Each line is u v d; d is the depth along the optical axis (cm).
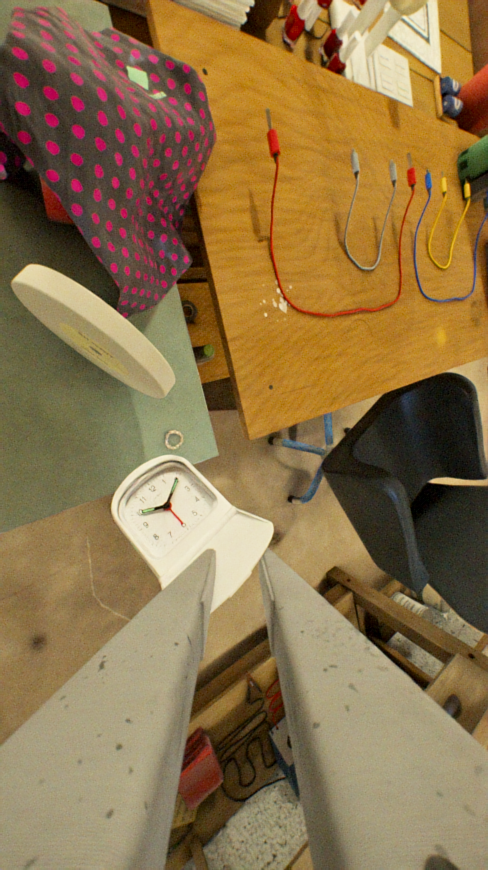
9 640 99.2
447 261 70.9
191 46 37.8
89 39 27.0
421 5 51.4
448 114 81.0
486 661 109.2
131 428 35.8
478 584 100.4
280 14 53.7
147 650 7.0
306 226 48.4
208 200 39.7
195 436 40.0
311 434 164.9
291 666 6.7
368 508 97.7
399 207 60.7
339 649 6.9
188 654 7.3
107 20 32.9
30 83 20.3
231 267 41.8
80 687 5.8
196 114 31.6
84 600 110.3
